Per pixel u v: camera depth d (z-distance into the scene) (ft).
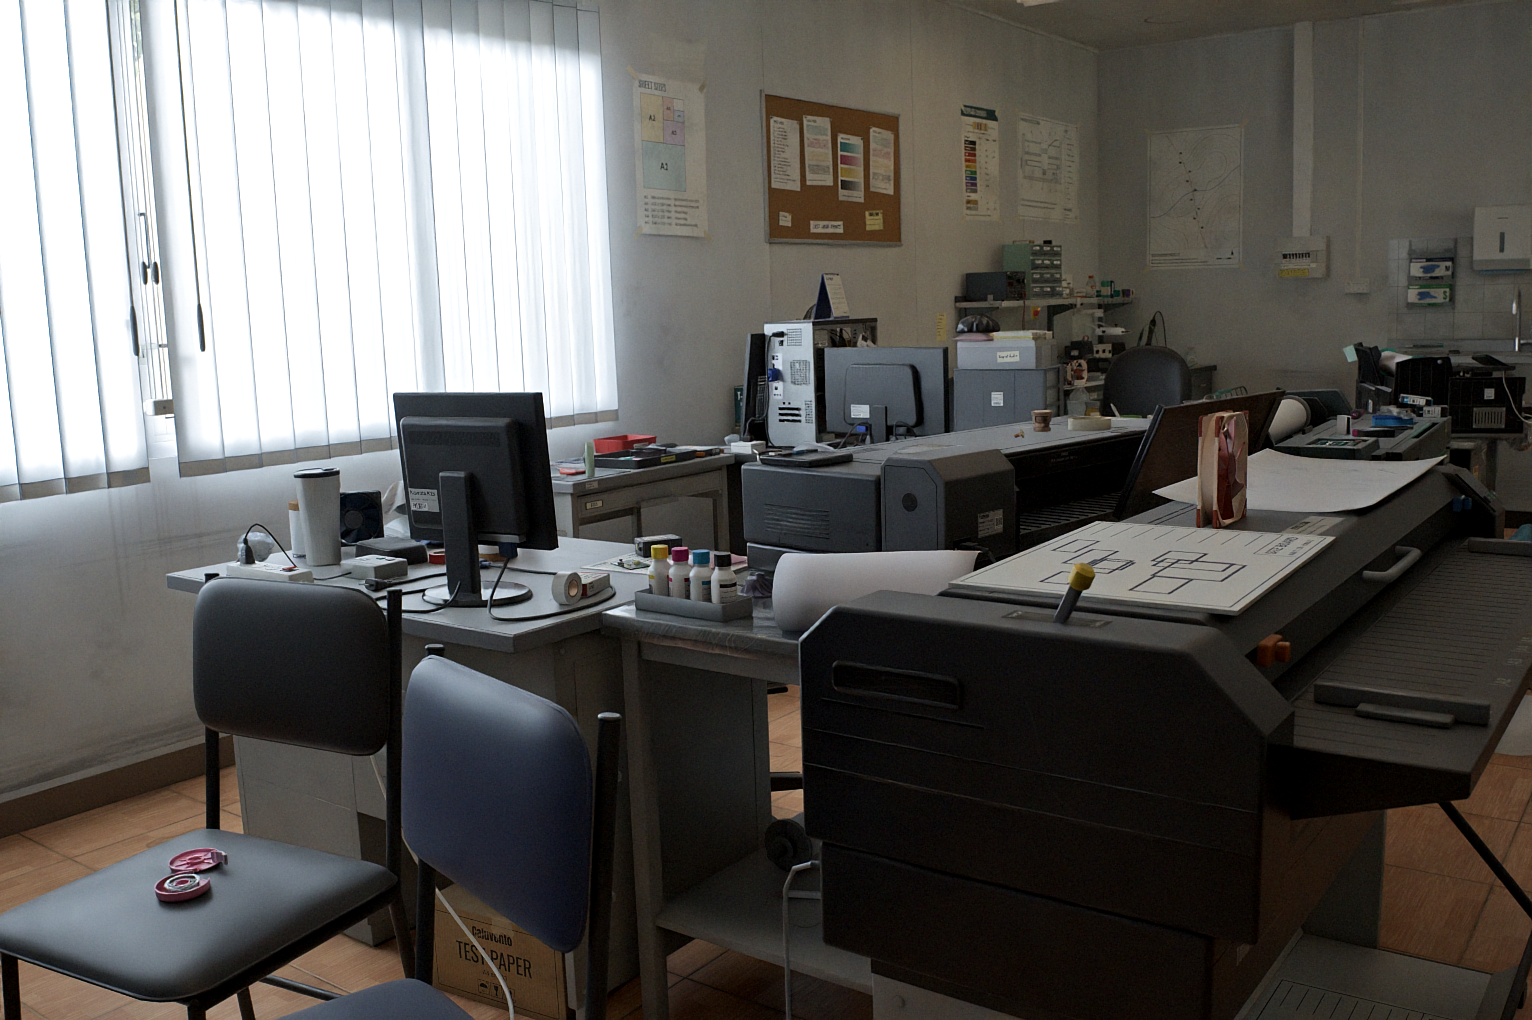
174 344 11.540
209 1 11.533
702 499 17.860
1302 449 9.942
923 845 4.323
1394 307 24.409
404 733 5.065
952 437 9.249
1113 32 25.246
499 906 4.489
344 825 8.624
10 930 5.685
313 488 8.849
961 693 4.145
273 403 12.352
